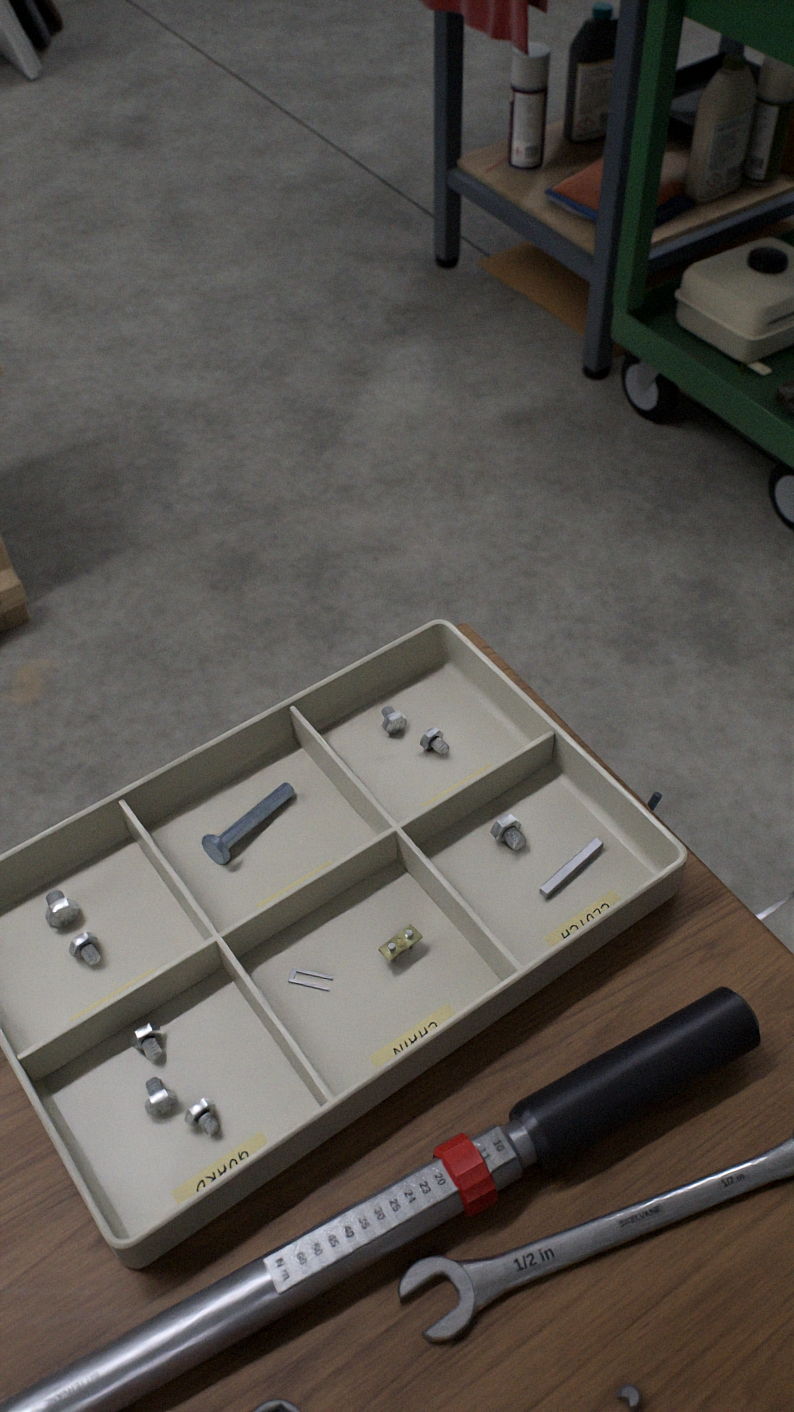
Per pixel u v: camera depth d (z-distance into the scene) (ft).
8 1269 1.450
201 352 7.215
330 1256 1.380
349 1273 1.394
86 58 9.993
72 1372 1.317
